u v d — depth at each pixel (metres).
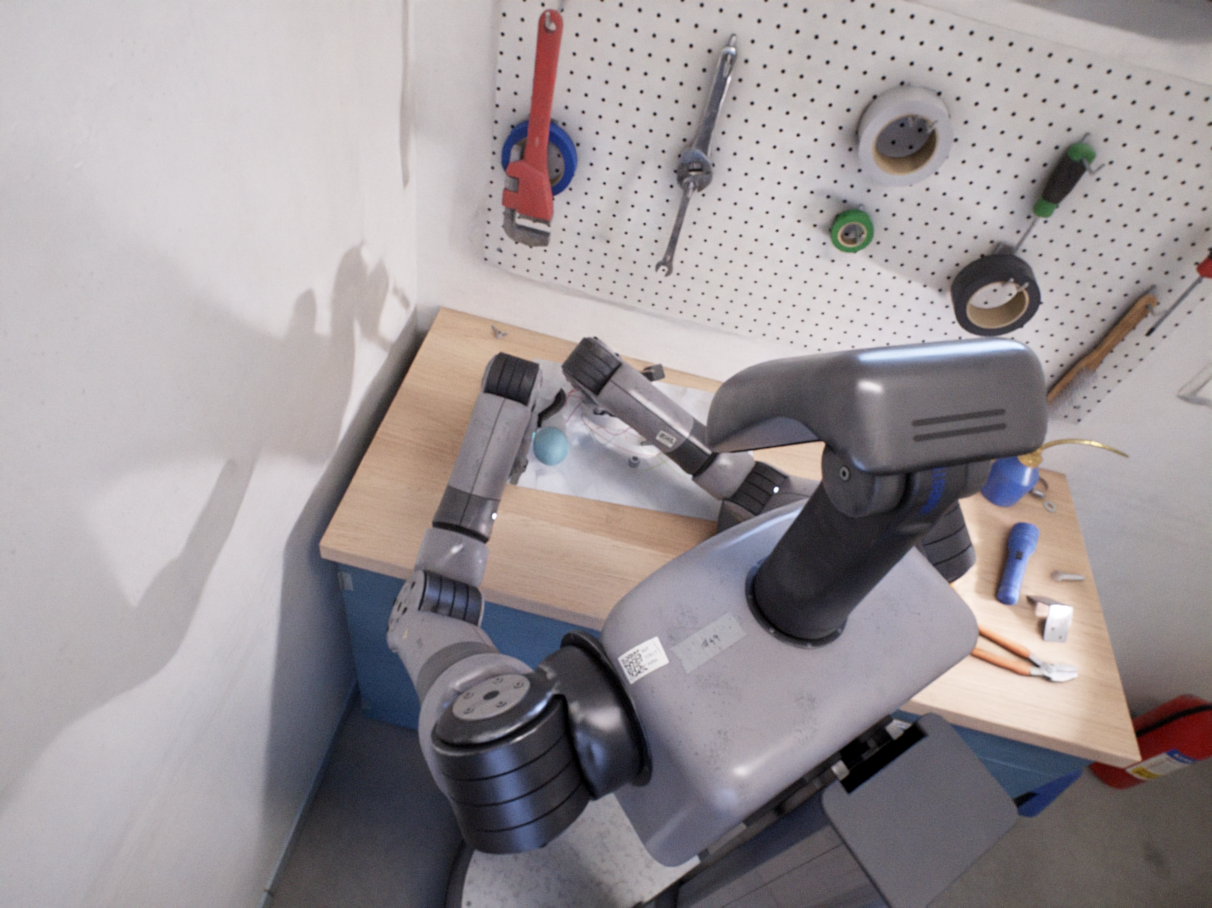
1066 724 1.149
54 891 0.749
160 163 0.618
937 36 0.949
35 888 0.715
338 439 1.232
